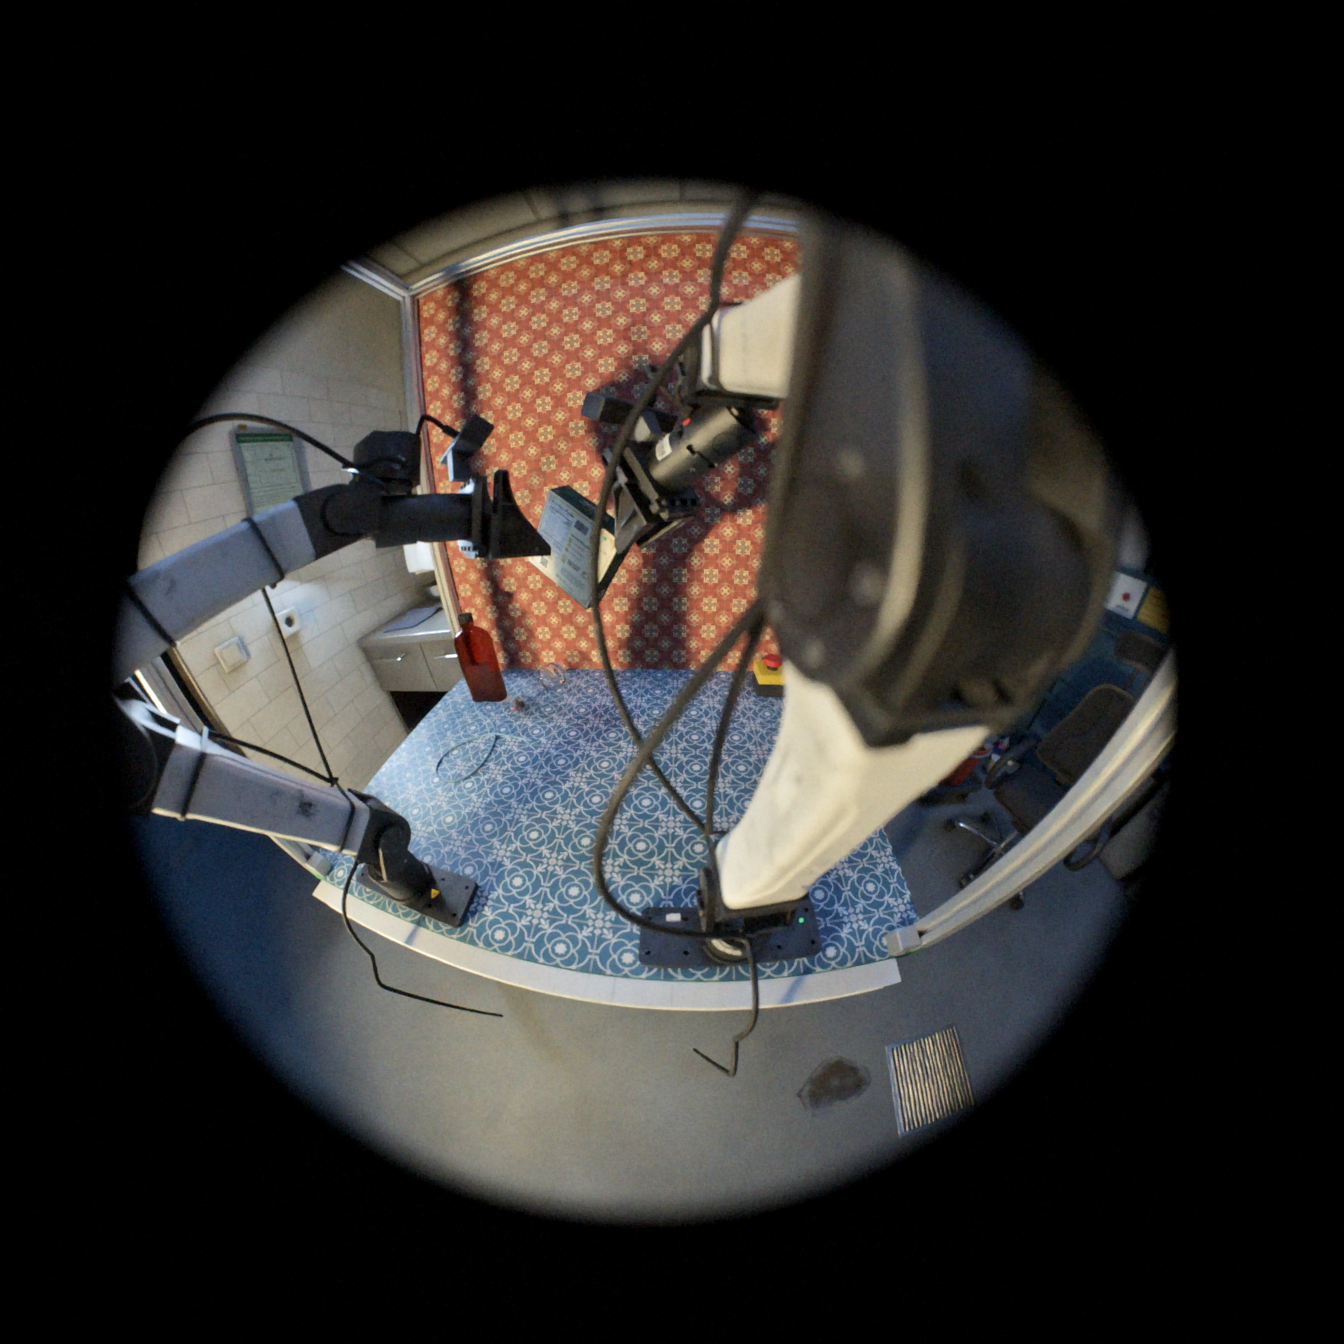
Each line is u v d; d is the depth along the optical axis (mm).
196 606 91
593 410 235
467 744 577
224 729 467
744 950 226
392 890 280
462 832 410
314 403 509
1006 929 629
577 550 397
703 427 217
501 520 302
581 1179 277
